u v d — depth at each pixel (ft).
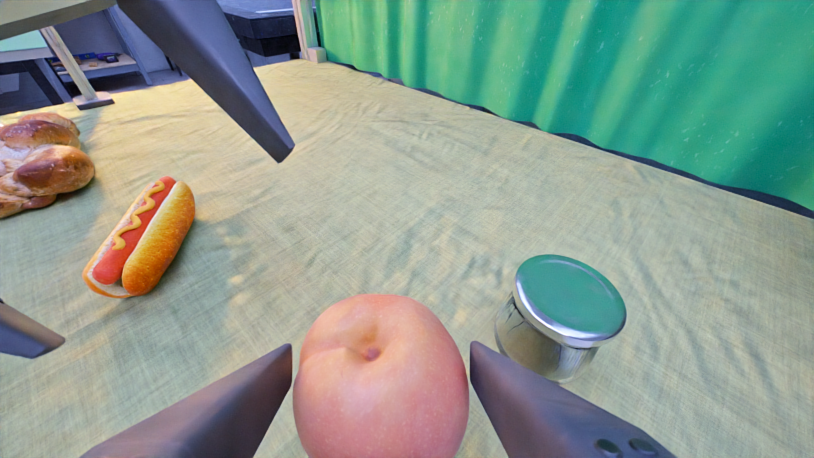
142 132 1.767
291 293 0.941
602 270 1.032
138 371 0.758
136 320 0.863
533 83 1.831
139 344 0.810
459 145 1.710
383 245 1.105
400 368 0.345
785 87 1.185
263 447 0.645
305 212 1.239
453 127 1.892
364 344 0.406
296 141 1.713
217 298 0.922
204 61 0.354
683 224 1.222
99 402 0.704
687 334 0.859
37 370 0.755
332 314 0.422
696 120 1.423
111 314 0.876
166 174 1.435
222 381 0.290
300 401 0.362
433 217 1.229
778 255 1.100
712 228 1.207
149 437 0.203
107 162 1.508
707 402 0.726
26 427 0.665
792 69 1.157
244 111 0.385
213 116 1.958
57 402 0.703
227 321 0.865
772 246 1.135
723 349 0.827
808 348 0.833
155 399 0.711
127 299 0.914
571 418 0.229
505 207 1.287
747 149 1.333
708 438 0.671
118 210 1.229
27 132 1.260
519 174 1.488
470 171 1.502
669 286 0.986
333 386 0.342
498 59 1.929
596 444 0.197
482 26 1.882
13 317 0.247
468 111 2.096
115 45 11.294
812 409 0.718
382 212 1.248
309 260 1.044
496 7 1.798
